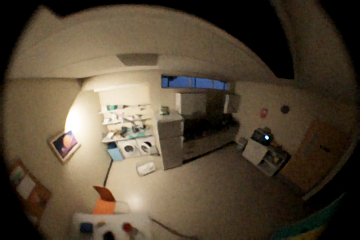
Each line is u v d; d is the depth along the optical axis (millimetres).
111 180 1581
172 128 1718
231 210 1069
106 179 1534
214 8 174
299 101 990
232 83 2758
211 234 718
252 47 392
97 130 1721
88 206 634
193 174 2044
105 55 598
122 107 2118
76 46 263
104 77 1310
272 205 828
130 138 2150
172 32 443
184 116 2095
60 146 566
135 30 366
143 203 1255
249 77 1718
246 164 2153
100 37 312
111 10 154
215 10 184
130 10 195
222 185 1663
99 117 1889
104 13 152
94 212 581
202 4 164
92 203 756
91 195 841
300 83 707
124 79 1516
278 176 1368
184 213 1135
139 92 2382
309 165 630
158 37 501
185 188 1670
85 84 1156
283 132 1459
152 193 1503
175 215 1095
